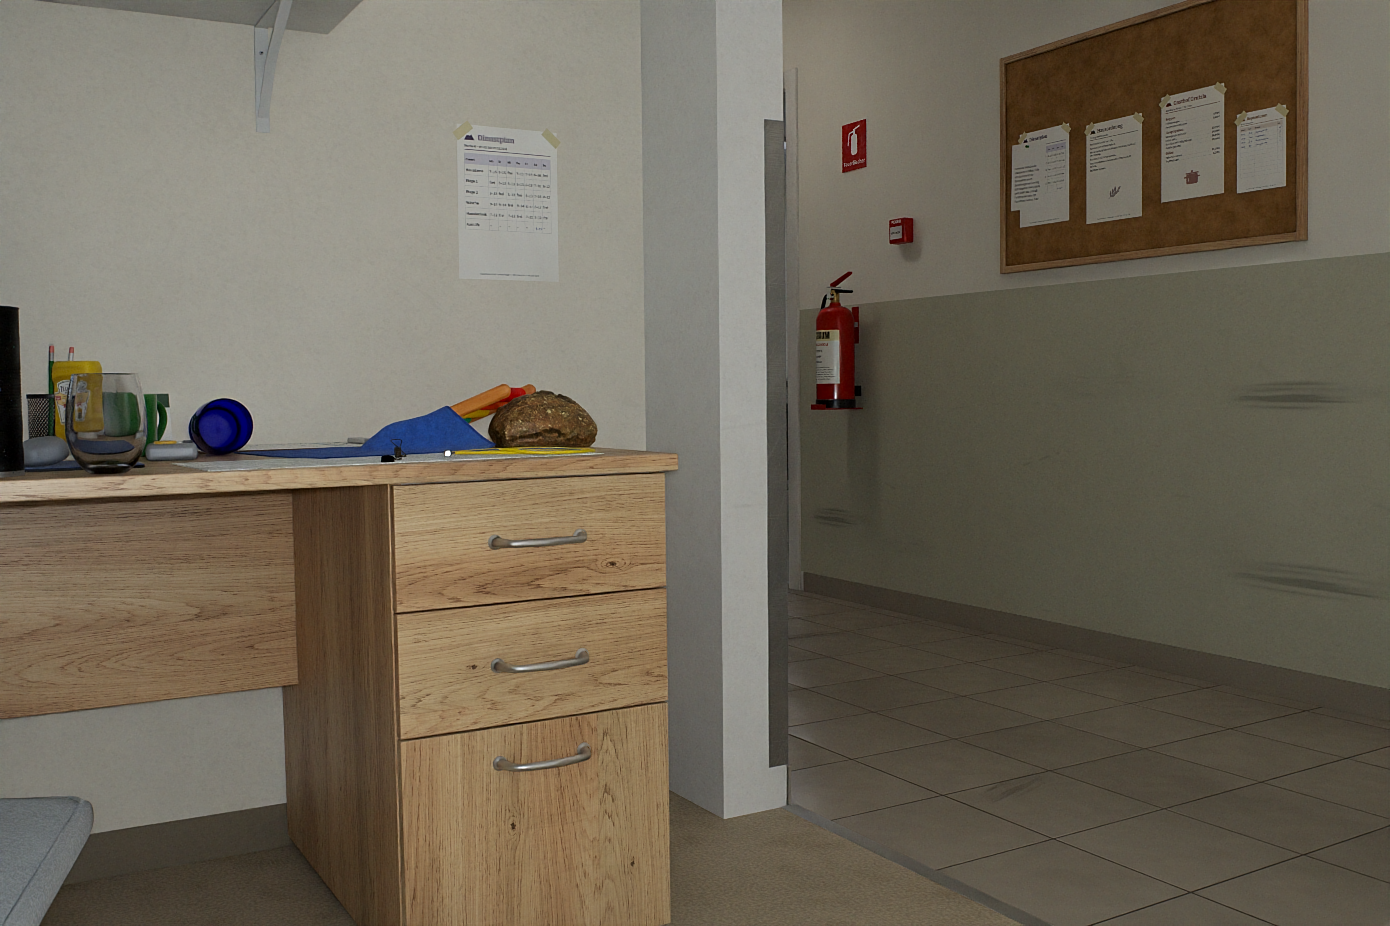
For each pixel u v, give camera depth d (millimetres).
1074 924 1957
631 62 2628
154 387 2192
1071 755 2861
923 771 2760
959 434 4405
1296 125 3234
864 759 2856
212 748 2267
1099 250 3817
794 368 5223
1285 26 3247
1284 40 3252
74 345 2125
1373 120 3070
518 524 1758
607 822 1848
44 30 2078
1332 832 2332
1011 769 2763
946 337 4443
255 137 2258
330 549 1954
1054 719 3174
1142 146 3661
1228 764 2769
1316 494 3247
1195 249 3510
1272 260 3330
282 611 2160
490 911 1762
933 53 4439
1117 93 3731
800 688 3543
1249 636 3435
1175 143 3561
